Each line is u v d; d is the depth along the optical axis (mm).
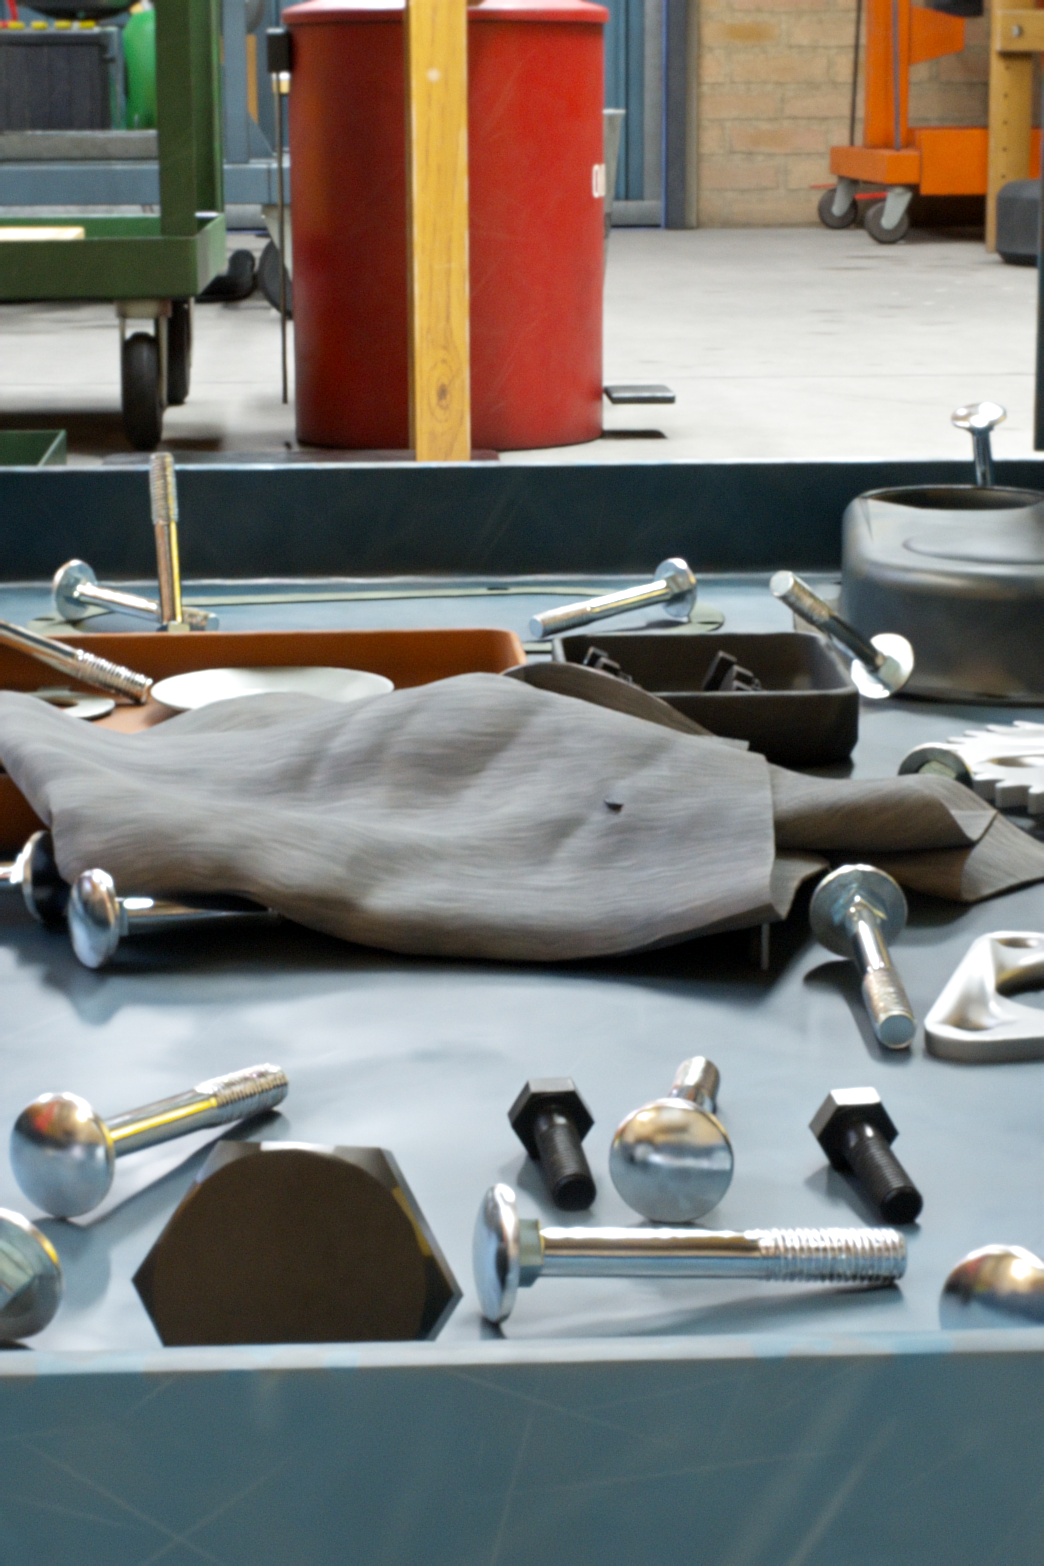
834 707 715
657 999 536
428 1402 292
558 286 2578
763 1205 437
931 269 5157
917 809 590
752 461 994
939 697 793
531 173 2540
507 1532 295
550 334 2580
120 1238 426
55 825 579
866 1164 437
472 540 996
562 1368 292
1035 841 628
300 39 2566
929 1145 461
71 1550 294
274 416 2878
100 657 797
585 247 2601
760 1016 526
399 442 2573
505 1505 295
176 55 2523
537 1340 294
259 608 946
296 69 2581
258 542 993
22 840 636
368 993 541
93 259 2551
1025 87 5582
